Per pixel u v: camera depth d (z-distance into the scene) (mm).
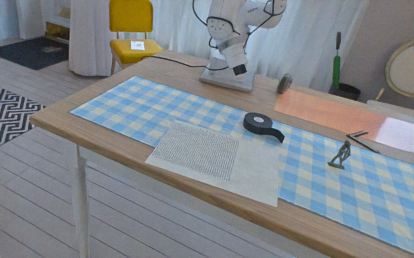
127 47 2248
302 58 2126
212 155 673
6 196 1403
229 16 719
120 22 2364
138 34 2659
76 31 2527
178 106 866
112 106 814
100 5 2425
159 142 691
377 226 547
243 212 545
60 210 1373
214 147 702
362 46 1992
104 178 1598
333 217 552
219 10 722
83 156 794
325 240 503
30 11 3400
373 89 2076
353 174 682
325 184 636
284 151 729
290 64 2153
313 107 991
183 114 827
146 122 762
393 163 747
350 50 2034
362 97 2130
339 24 2010
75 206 920
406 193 646
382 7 1853
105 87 915
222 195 565
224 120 828
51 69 2787
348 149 671
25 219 1306
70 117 737
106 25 2514
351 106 1045
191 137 728
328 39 2079
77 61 2637
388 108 1826
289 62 2147
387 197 625
